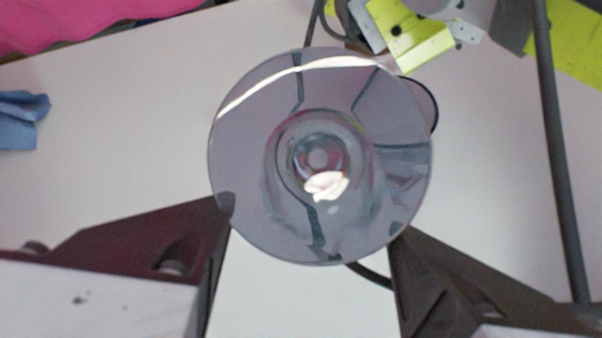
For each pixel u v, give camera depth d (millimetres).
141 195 529
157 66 600
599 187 488
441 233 483
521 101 536
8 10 548
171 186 530
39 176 550
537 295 90
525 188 494
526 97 538
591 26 122
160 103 577
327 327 455
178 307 60
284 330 457
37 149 565
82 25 606
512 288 91
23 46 606
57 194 538
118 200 528
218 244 86
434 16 182
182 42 613
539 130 520
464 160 513
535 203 487
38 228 523
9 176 553
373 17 233
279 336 455
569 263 104
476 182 501
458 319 77
